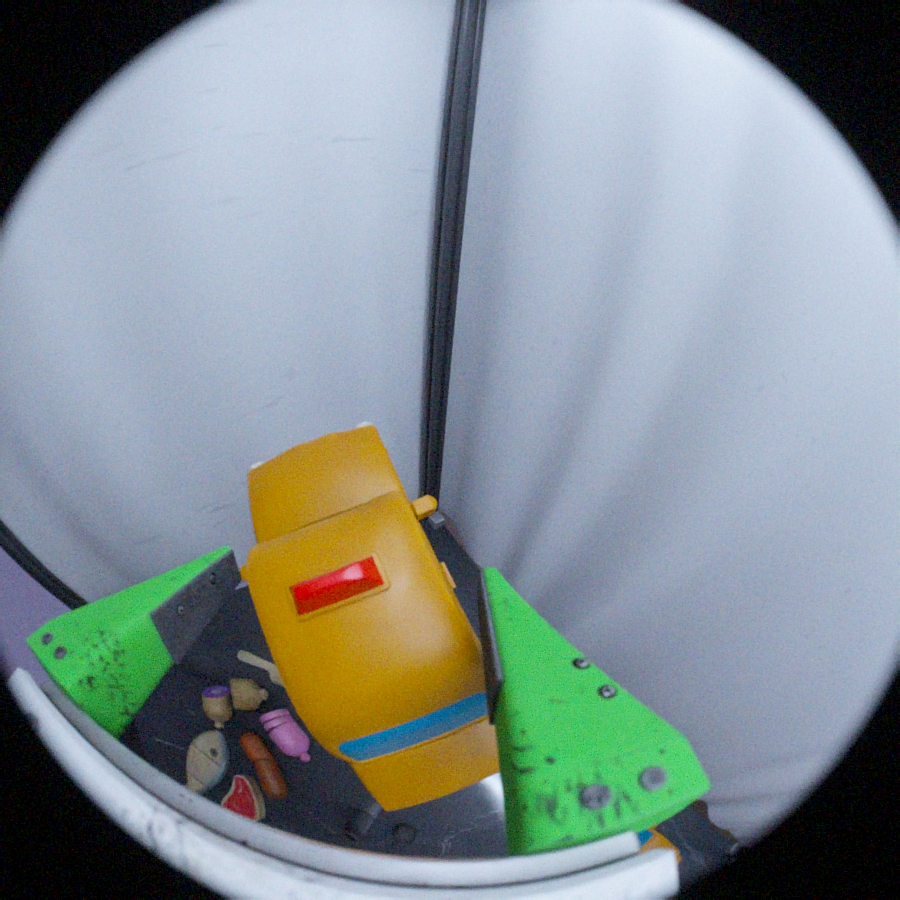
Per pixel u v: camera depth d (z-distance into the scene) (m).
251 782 0.188
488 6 0.091
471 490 0.424
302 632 0.072
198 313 0.198
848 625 0.065
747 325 0.112
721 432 0.143
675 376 0.170
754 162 0.065
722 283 0.120
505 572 0.432
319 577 0.071
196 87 0.072
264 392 0.279
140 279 0.150
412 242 0.273
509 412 0.305
